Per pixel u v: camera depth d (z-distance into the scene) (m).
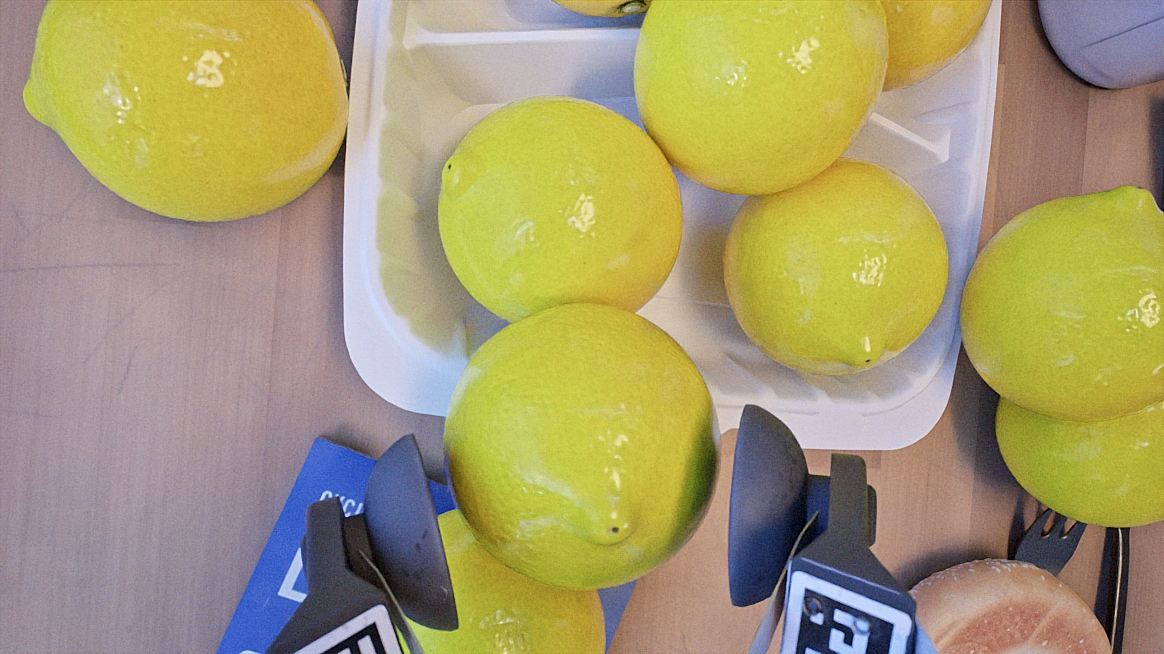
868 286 0.197
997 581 0.257
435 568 0.134
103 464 0.207
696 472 0.151
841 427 0.232
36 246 0.201
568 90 0.235
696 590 0.257
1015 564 0.264
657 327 0.168
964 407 0.286
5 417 0.200
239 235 0.215
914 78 0.226
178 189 0.167
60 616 0.205
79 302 0.204
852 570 0.115
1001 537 0.292
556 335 0.154
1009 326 0.210
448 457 0.159
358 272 0.194
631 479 0.142
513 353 0.154
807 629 0.120
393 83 0.196
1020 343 0.208
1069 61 0.288
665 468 0.146
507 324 0.233
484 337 0.222
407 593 0.137
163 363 0.210
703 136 0.183
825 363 0.212
